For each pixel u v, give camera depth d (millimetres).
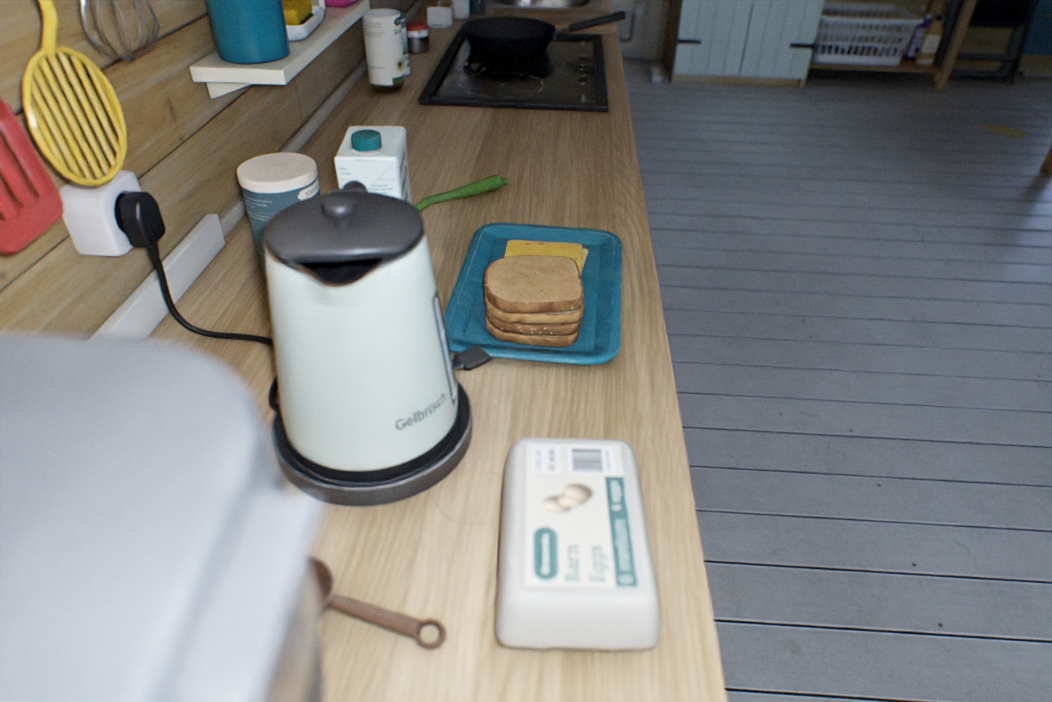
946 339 2124
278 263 497
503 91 1473
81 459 180
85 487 173
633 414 688
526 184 1113
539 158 1198
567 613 444
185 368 210
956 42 3939
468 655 487
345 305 493
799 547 1503
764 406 1863
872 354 2057
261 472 188
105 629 143
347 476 583
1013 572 1463
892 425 1814
